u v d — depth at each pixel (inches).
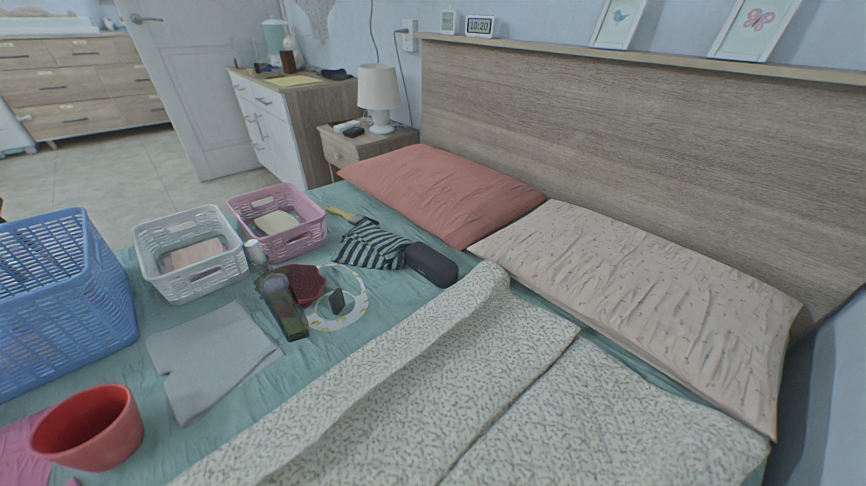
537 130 42.53
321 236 36.44
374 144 57.80
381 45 62.07
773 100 25.99
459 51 46.67
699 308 24.34
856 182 24.53
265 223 37.98
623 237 31.24
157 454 19.80
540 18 38.64
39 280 29.19
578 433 20.64
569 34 37.01
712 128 29.45
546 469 19.17
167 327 27.56
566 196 43.27
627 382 23.65
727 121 28.51
